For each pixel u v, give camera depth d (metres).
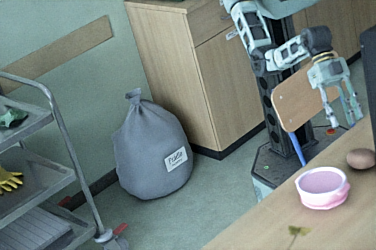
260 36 2.361
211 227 3.175
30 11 3.191
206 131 3.570
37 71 3.271
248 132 3.754
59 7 3.288
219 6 3.353
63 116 3.425
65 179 2.802
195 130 3.638
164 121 3.431
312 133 3.061
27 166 2.984
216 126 3.506
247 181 3.428
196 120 3.585
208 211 3.288
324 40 2.031
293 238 1.772
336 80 2.001
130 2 3.481
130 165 3.393
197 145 3.734
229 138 3.589
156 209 3.405
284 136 2.986
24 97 3.260
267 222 1.853
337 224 1.778
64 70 3.376
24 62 3.216
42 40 3.263
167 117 3.461
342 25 4.040
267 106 2.972
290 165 2.979
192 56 3.337
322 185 1.865
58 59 3.334
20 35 3.182
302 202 1.890
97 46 3.476
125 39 3.583
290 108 2.381
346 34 4.083
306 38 2.037
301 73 2.416
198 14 3.273
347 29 4.080
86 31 3.408
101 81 3.536
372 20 4.232
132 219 3.380
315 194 1.826
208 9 3.309
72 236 2.945
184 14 3.224
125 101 3.665
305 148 3.054
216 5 3.339
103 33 3.477
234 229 1.861
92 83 3.501
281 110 2.355
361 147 2.056
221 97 3.488
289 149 3.026
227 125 3.559
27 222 3.069
